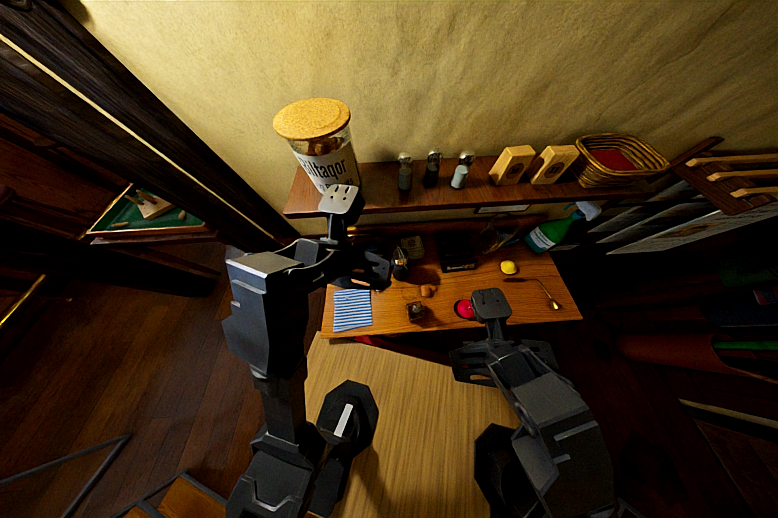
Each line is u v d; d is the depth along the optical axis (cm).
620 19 27.3
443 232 78.2
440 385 59.9
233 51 27.6
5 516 100.0
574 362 131.1
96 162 40.8
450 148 45.0
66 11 23.3
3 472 108.1
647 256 130.5
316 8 24.5
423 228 74.0
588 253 125.5
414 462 51.5
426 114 37.5
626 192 40.4
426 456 52.0
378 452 52.5
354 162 34.4
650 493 101.0
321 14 25.0
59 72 27.7
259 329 13.0
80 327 146.9
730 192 44.8
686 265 113.2
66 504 101.8
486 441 52.7
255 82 31.1
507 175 39.6
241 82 30.9
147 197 104.7
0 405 123.4
